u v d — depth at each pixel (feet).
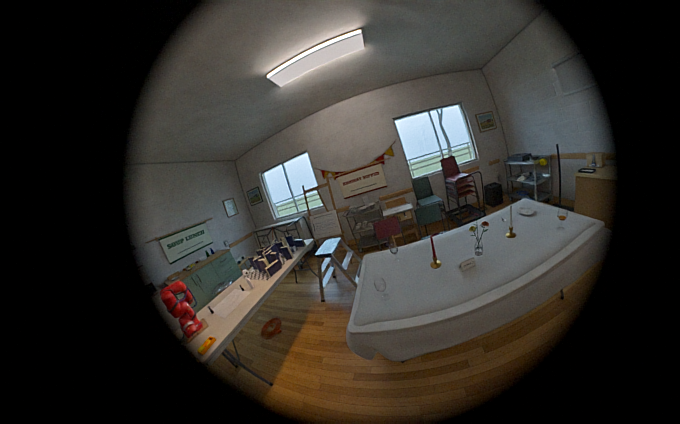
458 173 8.263
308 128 9.129
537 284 1.282
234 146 7.941
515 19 2.744
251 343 2.839
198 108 3.352
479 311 1.460
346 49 4.109
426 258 3.096
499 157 8.081
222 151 7.578
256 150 9.777
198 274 4.092
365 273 3.248
